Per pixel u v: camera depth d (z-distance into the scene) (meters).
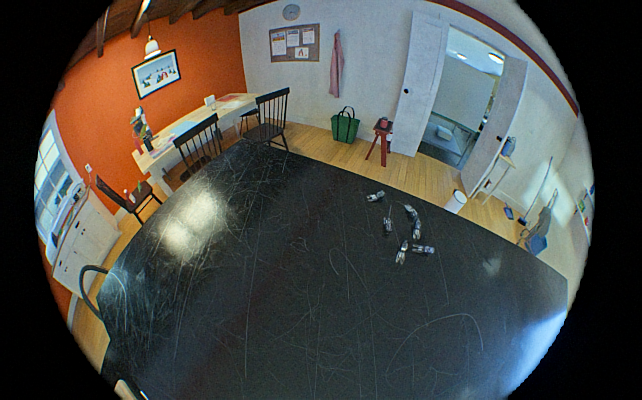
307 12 1.429
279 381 0.130
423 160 2.231
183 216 0.308
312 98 2.476
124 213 1.465
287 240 0.282
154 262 0.227
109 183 1.144
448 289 0.205
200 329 0.166
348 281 0.234
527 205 1.316
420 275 0.231
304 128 2.768
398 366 0.136
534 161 0.950
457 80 1.596
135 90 1.061
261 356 0.154
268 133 1.748
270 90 2.698
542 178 0.904
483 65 2.223
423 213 0.317
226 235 0.284
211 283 0.221
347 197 0.347
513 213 1.487
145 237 0.261
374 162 2.139
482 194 1.770
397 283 0.226
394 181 1.900
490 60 1.451
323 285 0.231
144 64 0.960
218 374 0.121
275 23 1.691
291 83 2.430
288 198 0.345
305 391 0.120
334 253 0.266
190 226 0.292
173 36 1.065
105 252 0.972
